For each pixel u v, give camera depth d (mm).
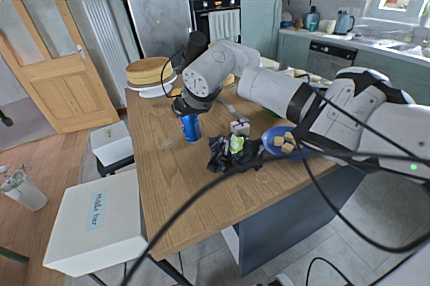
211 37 2092
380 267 1017
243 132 640
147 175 553
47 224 1420
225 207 451
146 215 450
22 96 3831
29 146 2342
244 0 2048
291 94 282
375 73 213
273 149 585
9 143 2456
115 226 547
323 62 2050
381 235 1159
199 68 317
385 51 1449
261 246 813
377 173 1558
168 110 857
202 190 118
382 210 1294
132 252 577
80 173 1857
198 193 117
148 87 903
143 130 744
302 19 2251
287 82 289
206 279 1075
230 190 489
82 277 1110
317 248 1152
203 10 1950
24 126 2819
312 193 681
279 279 908
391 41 1632
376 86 214
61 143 2324
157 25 1785
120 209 592
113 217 571
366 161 221
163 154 621
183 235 405
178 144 656
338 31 1939
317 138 247
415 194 1356
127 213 579
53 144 2323
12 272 1129
